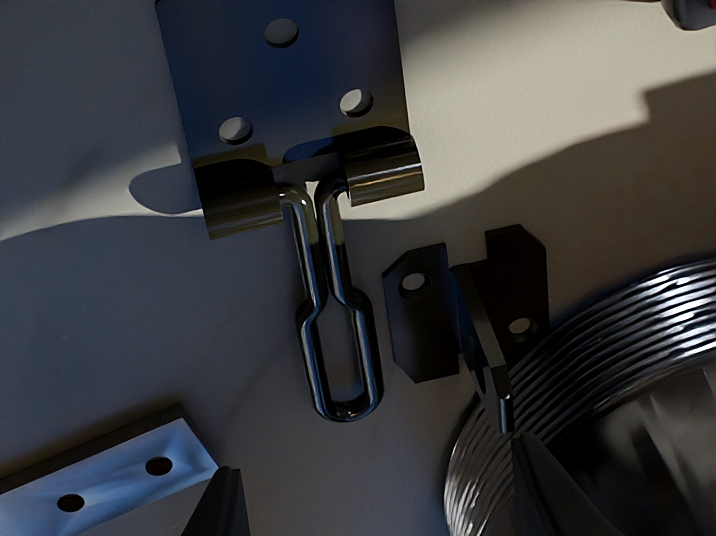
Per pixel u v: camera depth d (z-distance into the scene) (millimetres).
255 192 264
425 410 321
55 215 269
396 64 261
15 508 309
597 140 283
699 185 295
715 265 304
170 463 312
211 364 300
